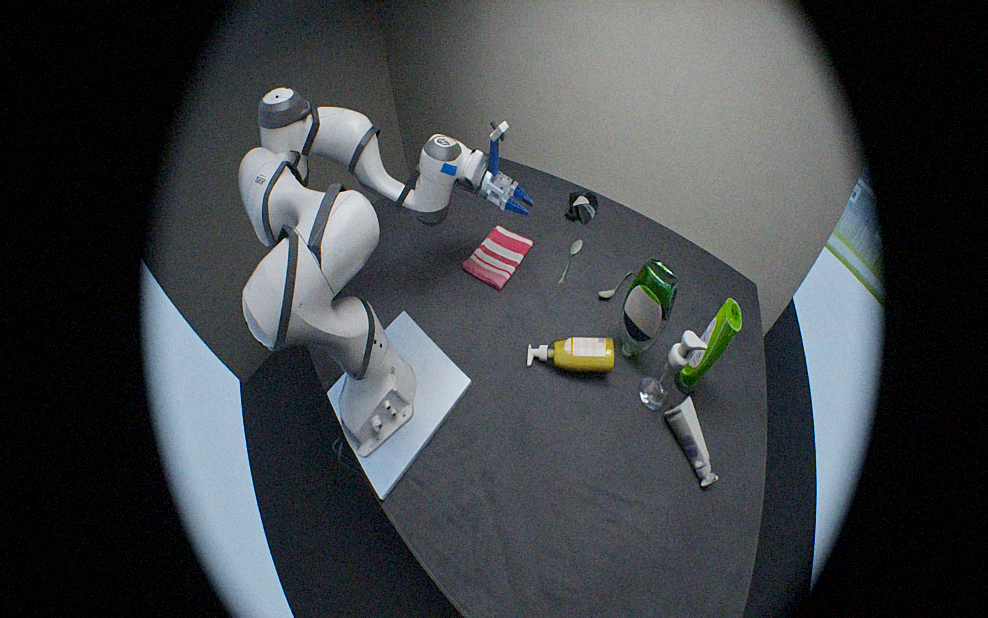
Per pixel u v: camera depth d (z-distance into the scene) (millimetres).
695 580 289
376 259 867
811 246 518
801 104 364
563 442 491
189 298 849
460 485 443
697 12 478
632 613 283
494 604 316
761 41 375
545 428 510
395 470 438
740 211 715
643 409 519
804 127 389
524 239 875
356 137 426
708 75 573
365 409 429
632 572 328
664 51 635
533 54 974
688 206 877
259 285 211
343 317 347
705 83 595
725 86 548
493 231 894
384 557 930
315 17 993
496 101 1257
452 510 414
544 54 943
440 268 819
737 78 502
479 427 515
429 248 888
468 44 1140
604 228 940
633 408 523
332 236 283
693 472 417
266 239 273
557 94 1021
